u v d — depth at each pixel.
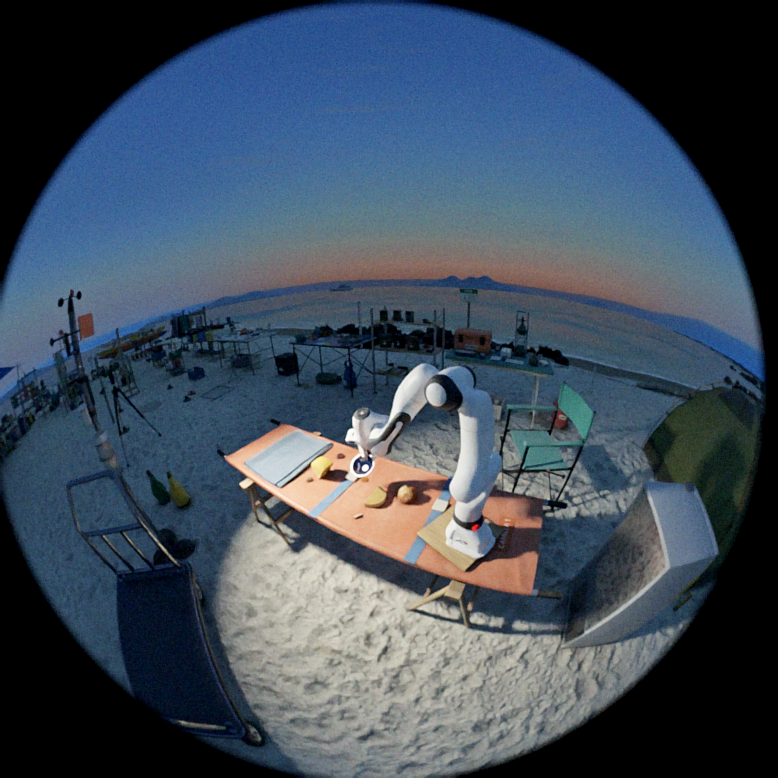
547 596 0.576
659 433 1.519
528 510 1.011
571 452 2.105
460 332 2.816
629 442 1.998
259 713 0.309
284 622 0.918
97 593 0.455
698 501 0.299
